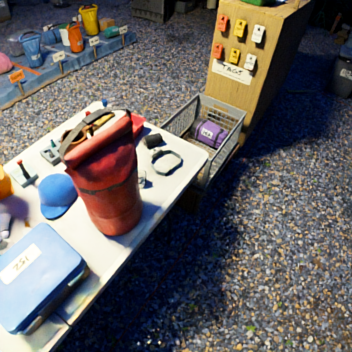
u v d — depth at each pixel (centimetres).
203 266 156.5
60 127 122.2
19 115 241.6
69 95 270.6
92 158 62.4
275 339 128.2
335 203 196.6
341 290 148.5
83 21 367.9
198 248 164.5
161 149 111.8
